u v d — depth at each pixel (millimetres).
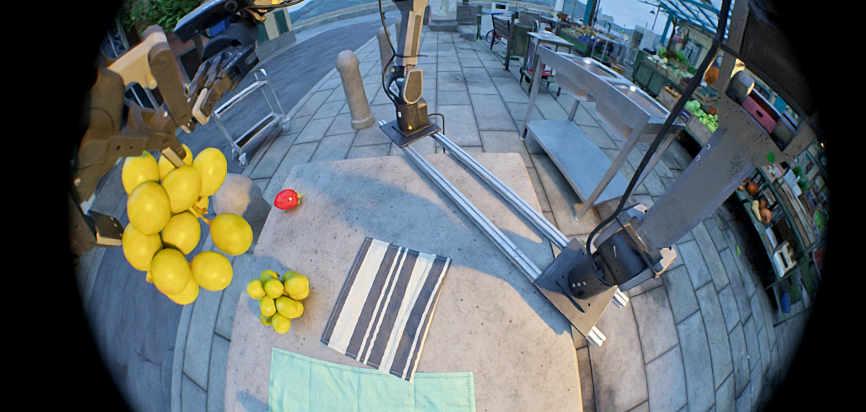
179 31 74
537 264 374
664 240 148
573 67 1002
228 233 107
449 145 553
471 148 1820
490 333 303
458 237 413
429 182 501
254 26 176
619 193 1264
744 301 654
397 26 3525
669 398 505
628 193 172
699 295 868
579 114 2319
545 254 386
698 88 1617
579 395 222
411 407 227
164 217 56
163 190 56
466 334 303
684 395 468
